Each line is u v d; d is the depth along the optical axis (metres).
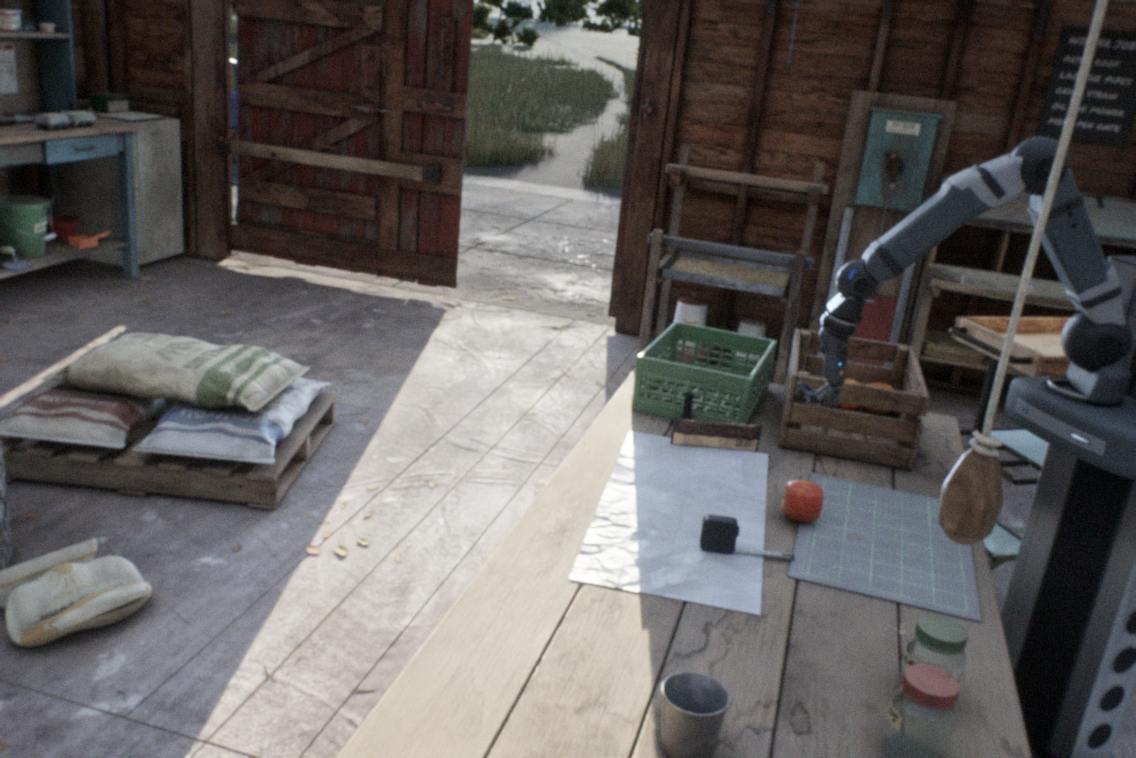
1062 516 2.043
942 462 2.186
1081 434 1.754
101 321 4.917
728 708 1.311
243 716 2.356
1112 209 4.607
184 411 3.382
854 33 4.907
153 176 5.768
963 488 0.395
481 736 1.213
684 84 5.198
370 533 3.223
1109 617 1.946
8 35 4.975
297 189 6.033
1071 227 1.737
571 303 6.093
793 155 5.156
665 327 5.458
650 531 1.748
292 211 6.113
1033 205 1.780
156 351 3.520
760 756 1.229
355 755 1.161
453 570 3.066
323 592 2.878
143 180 5.693
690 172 5.013
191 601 2.772
